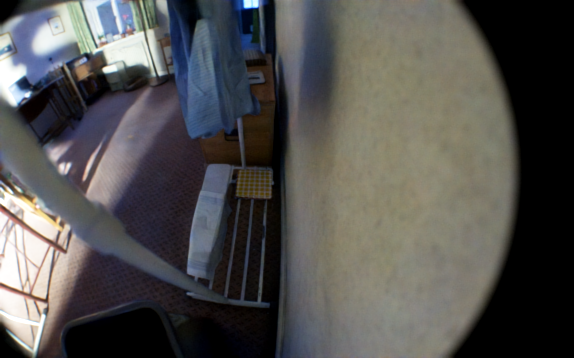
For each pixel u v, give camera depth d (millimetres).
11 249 760
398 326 74
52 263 744
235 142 958
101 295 660
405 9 69
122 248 118
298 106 569
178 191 1086
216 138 951
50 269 715
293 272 516
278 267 752
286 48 814
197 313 635
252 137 920
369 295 123
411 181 95
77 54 2200
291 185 716
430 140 76
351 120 195
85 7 1758
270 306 617
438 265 60
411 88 88
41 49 1472
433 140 74
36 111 1667
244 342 547
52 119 2014
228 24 345
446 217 61
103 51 2450
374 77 134
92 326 241
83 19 1809
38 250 792
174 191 1088
